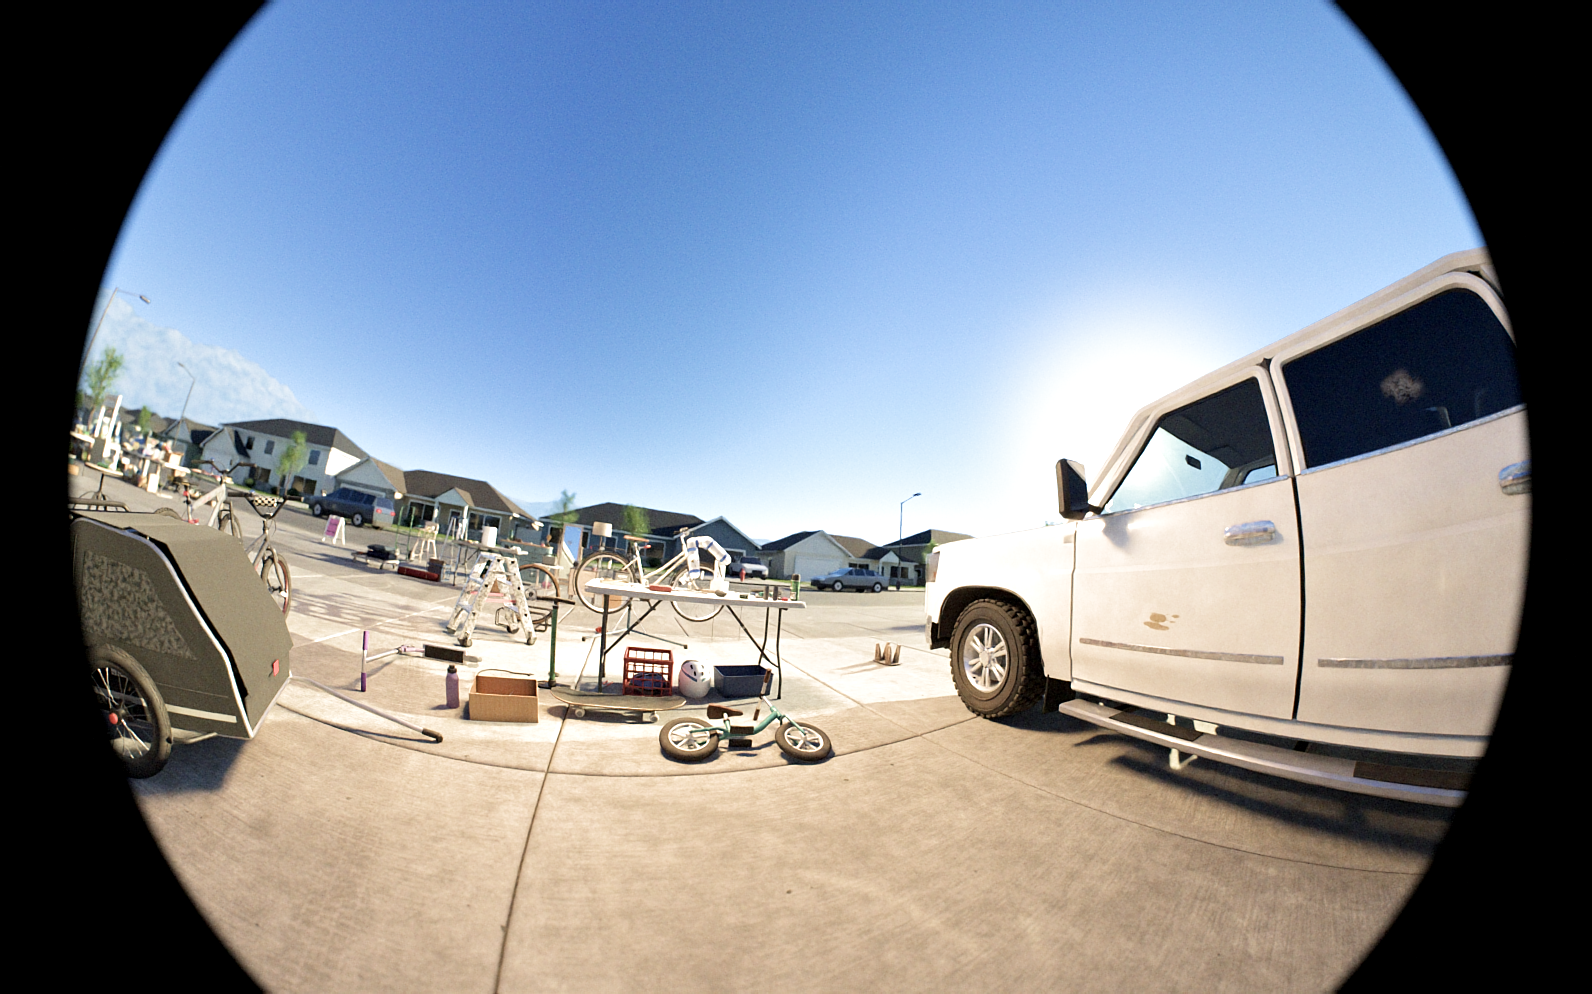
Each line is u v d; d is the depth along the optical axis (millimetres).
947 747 1660
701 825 949
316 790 315
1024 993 256
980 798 1127
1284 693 471
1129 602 1210
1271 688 522
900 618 8083
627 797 1022
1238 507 786
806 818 1056
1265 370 702
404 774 631
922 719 2085
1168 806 711
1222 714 688
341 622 1442
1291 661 475
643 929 467
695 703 2140
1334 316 370
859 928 540
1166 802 739
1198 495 972
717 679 2458
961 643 2438
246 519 2585
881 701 2458
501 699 1295
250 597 391
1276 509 630
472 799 701
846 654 4082
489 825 628
